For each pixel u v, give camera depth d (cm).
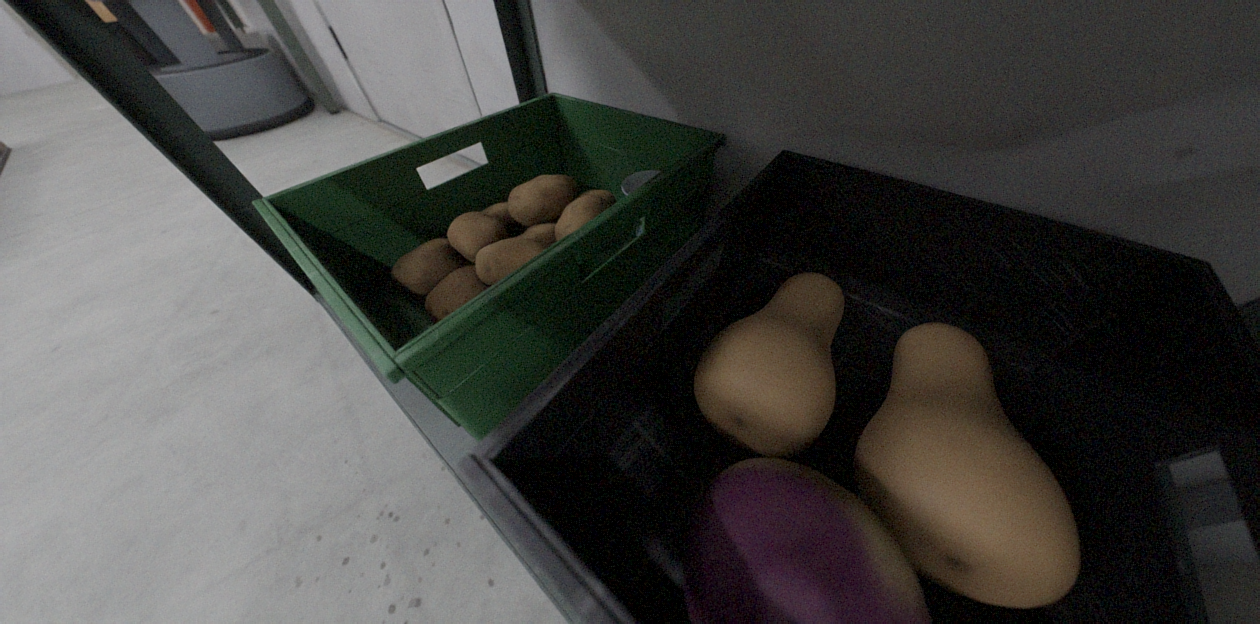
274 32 141.0
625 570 23.4
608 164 53.9
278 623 30.8
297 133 119.7
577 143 55.7
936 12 25.9
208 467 40.6
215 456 41.5
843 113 33.7
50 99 176.6
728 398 24.3
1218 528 27.2
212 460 41.2
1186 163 22.5
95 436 43.8
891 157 33.3
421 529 35.6
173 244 74.2
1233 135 20.7
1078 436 24.4
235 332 55.5
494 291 22.7
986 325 33.0
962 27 25.5
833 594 13.9
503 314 24.7
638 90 47.1
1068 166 26.1
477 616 30.8
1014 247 28.2
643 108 48.3
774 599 14.2
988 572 17.5
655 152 46.5
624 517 25.6
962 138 29.2
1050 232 26.2
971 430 19.8
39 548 35.2
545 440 18.7
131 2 95.6
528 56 55.7
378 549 34.5
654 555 23.9
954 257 31.4
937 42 26.8
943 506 17.9
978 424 20.2
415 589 32.2
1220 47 19.3
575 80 53.2
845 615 13.5
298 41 116.4
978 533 16.9
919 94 29.3
